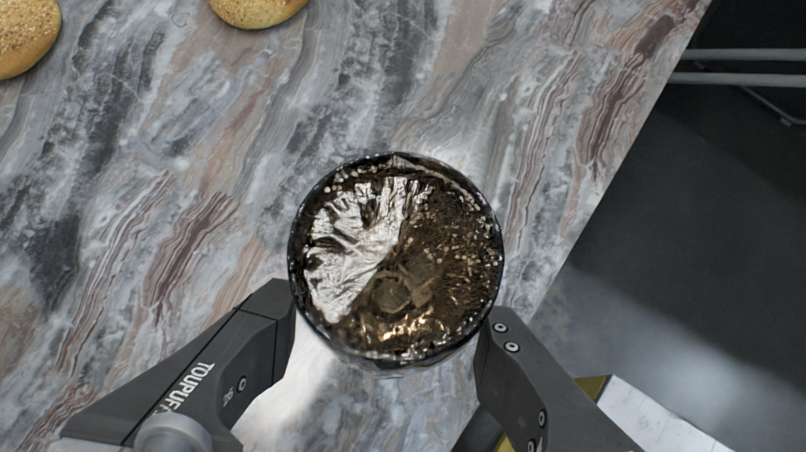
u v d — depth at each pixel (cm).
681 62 133.7
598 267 118.4
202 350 16.0
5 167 35.7
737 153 127.8
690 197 124.0
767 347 115.5
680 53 41.0
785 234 122.9
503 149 38.0
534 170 37.7
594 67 40.2
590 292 116.8
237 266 34.8
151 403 13.9
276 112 37.8
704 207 123.5
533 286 35.5
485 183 37.2
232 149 36.9
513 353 17.9
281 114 37.8
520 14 41.1
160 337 33.4
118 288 34.0
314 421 32.6
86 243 34.7
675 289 118.0
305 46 39.3
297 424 32.5
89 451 12.4
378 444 32.4
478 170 37.5
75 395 32.1
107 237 34.9
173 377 14.9
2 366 32.3
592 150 38.4
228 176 36.4
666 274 118.8
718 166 126.6
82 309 33.5
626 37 41.1
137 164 36.3
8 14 35.0
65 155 36.2
